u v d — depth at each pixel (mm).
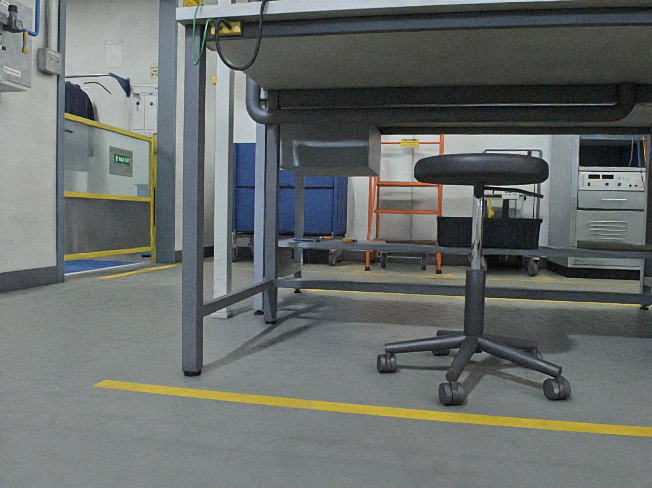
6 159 2488
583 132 2426
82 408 1045
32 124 2648
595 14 1071
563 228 3901
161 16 4090
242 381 1254
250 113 1873
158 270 3656
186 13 1204
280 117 1849
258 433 953
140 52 5090
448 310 2306
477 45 1343
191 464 825
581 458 869
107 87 5178
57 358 1398
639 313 2308
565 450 900
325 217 4257
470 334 1298
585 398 1172
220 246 2005
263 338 1702
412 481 788
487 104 1767
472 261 1302
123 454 850
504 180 1234
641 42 1267
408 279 3461
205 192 4788
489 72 1587
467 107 1731
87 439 902
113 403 1080
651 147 2368
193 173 1252
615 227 3673
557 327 1972
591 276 3739
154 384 1211
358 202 4745
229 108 1977
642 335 1848
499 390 1224
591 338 1791
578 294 1719
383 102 1812
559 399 1165
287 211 4320
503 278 3640
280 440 926
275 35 1209
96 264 3945
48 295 2445
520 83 1702
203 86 1263
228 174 1992
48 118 2762
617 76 1574
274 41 1354
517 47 1347
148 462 826
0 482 741
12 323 1812
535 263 3752
